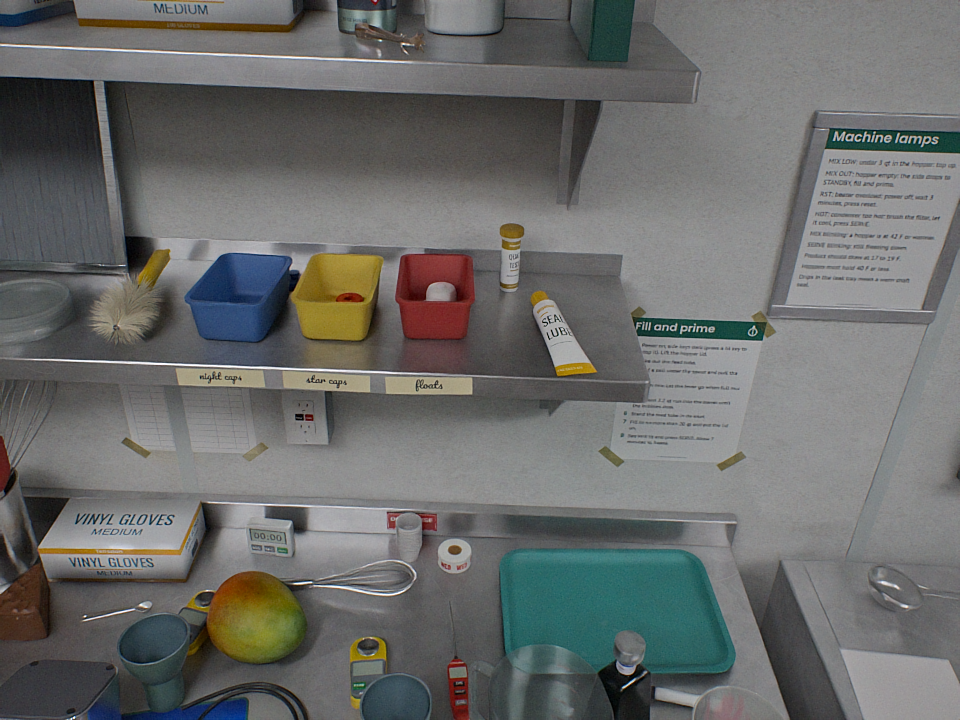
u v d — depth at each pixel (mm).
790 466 1398
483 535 1455
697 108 1095
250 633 1149
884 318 1236
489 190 1159
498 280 1193
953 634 1305
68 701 1003
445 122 1111
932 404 1328
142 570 1330
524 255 1204
